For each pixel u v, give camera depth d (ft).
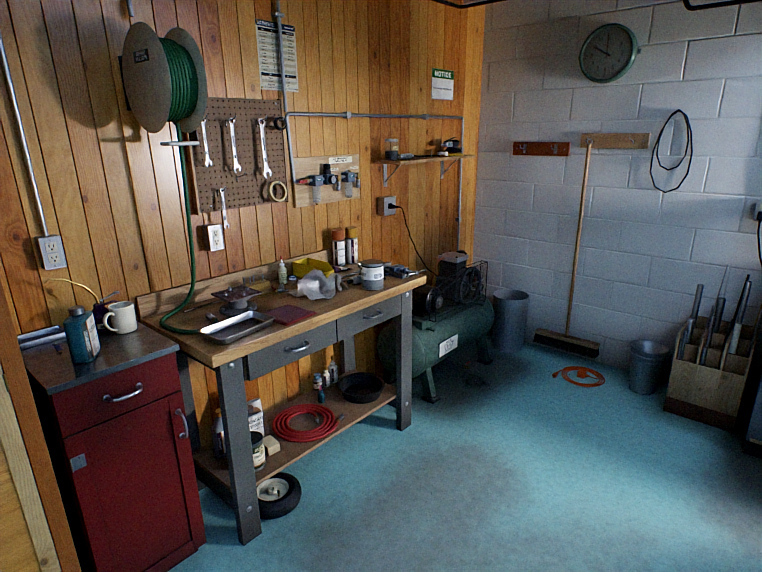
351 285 7.527
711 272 9.259
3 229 5.057
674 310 9.848
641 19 8.993
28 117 5.030
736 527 6.540
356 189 8.813
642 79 9.218
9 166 4.990
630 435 8.522
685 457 7.938
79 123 5.382
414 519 6.740
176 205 6.405
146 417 5.125
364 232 9.310
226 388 5.622
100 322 5.472
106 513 5.029
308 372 8.912
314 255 8.352
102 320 5.476
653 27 8.902
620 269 10.342
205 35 6.247
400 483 7.431
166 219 6.341
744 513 6.775
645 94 9.247
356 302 6.811
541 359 11.369
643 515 6.761
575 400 9.639
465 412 9.276
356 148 8.700
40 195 5.245
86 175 5.537
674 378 8.972
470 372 10.801
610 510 6.857
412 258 10.666
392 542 6.368
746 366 8.497
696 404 8.834
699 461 7.839
